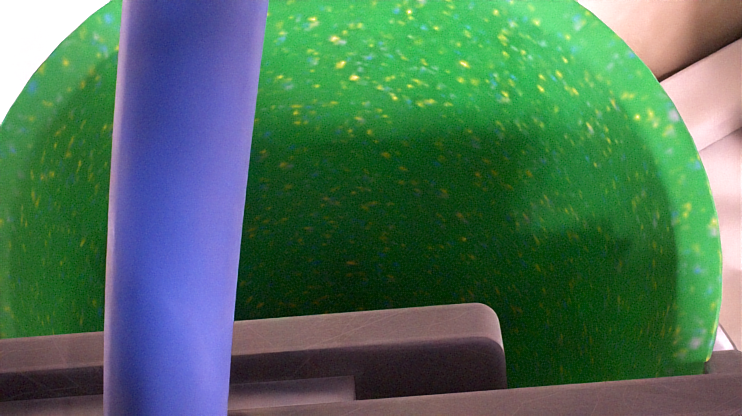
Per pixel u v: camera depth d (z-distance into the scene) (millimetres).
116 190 60
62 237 225
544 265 252
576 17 221
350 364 146
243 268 273
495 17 226
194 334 62
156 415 64
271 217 266
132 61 57
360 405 135
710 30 741
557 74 226
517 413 132
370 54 239
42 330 217
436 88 241
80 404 145
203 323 62
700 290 205
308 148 255
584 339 244
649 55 732
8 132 212
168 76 56
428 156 254
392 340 146
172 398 63
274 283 280
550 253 249
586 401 133
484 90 237
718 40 750
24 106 214
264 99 244
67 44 217
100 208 234
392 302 287
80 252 232
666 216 213
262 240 270
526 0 223
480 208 257
